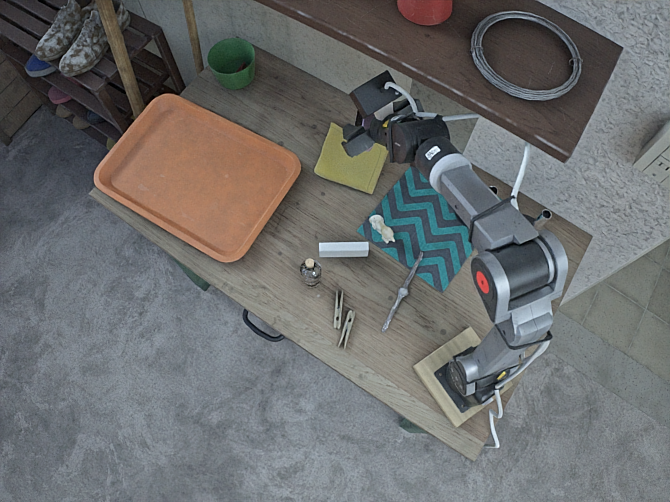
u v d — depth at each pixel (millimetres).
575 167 873
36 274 1774
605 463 1519
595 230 981
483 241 550
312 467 1540
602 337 1669
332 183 1047
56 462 1540
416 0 594
